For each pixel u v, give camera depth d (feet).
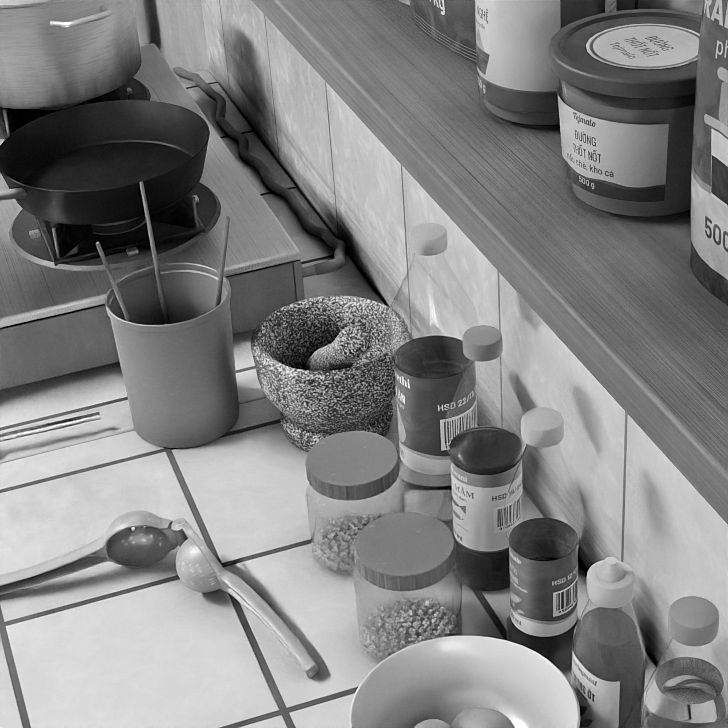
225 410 5.311
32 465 5.282
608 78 2.663
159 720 4.251
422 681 4.091
